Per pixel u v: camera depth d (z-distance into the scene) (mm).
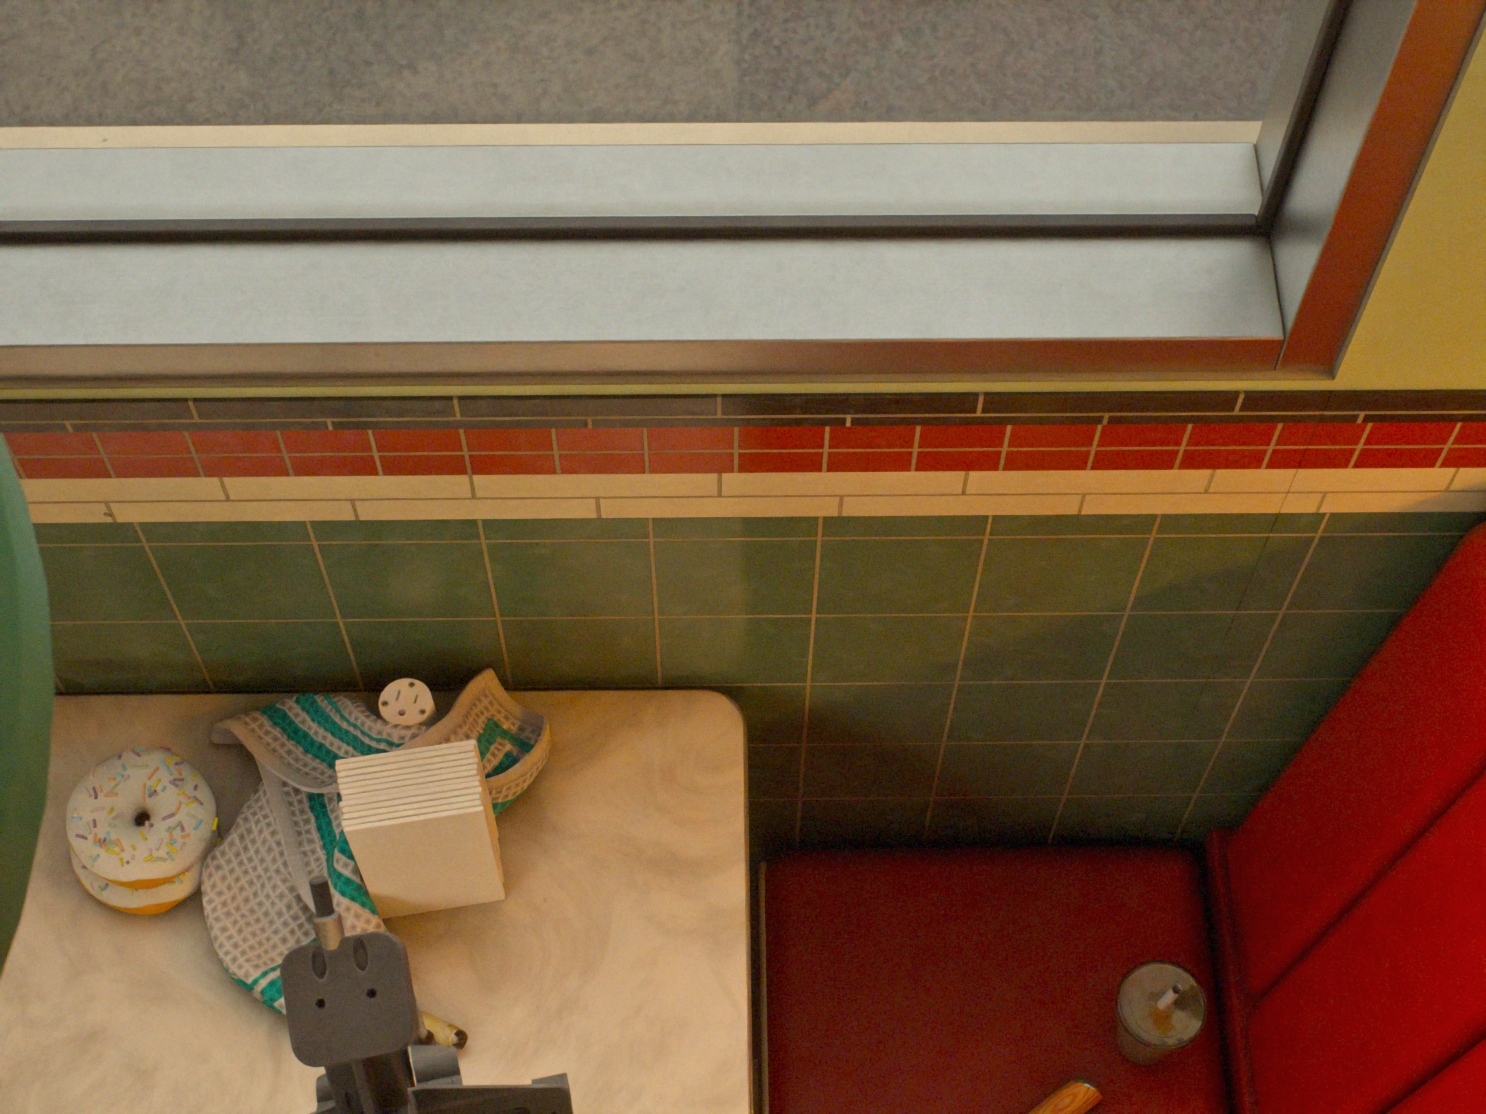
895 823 1871
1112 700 1665
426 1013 1490
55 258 1279
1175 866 1877
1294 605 1535
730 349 1264
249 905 1519
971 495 1397
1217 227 1292
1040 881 1869
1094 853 1886
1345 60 1138
